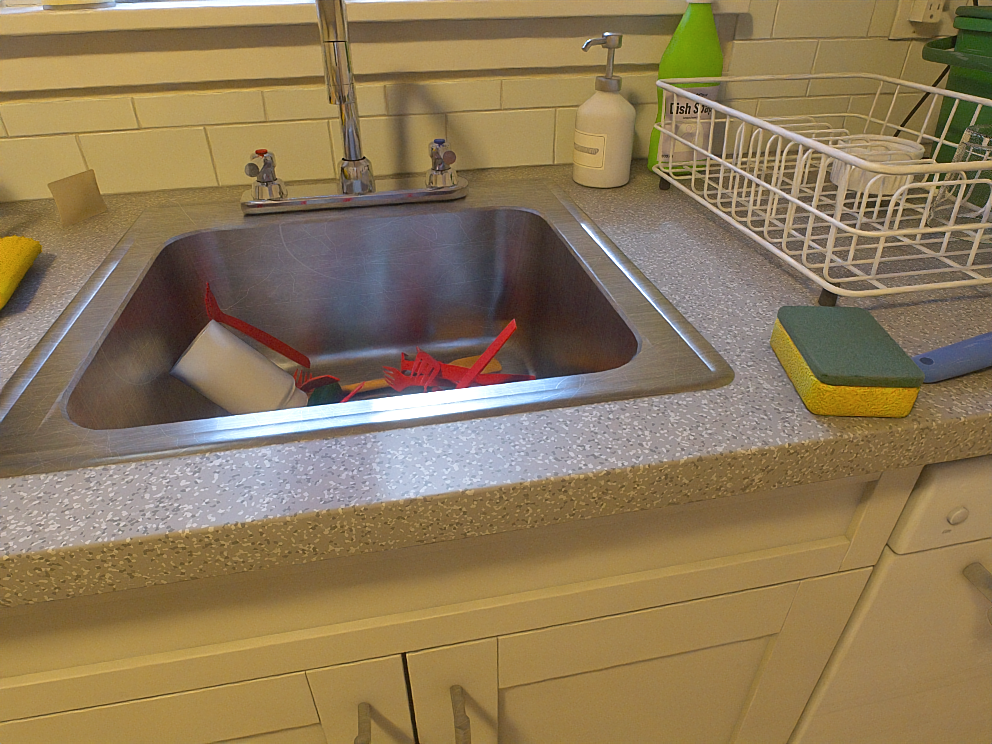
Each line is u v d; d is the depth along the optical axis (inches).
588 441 15.15
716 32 30.38
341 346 31.12
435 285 30.56
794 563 19.81
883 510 19.21
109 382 19.39
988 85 27.29
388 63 30.80
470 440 15.22
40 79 28.31
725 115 35.76
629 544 18.16
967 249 24.89
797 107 36.32
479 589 17.94
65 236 26.94
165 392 23.56
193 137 31.08
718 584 19.60
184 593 15.80
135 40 28.25
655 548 18.50
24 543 12.59
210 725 18.48
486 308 31.66
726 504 17.58
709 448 14.89
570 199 29.82
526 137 34.27
